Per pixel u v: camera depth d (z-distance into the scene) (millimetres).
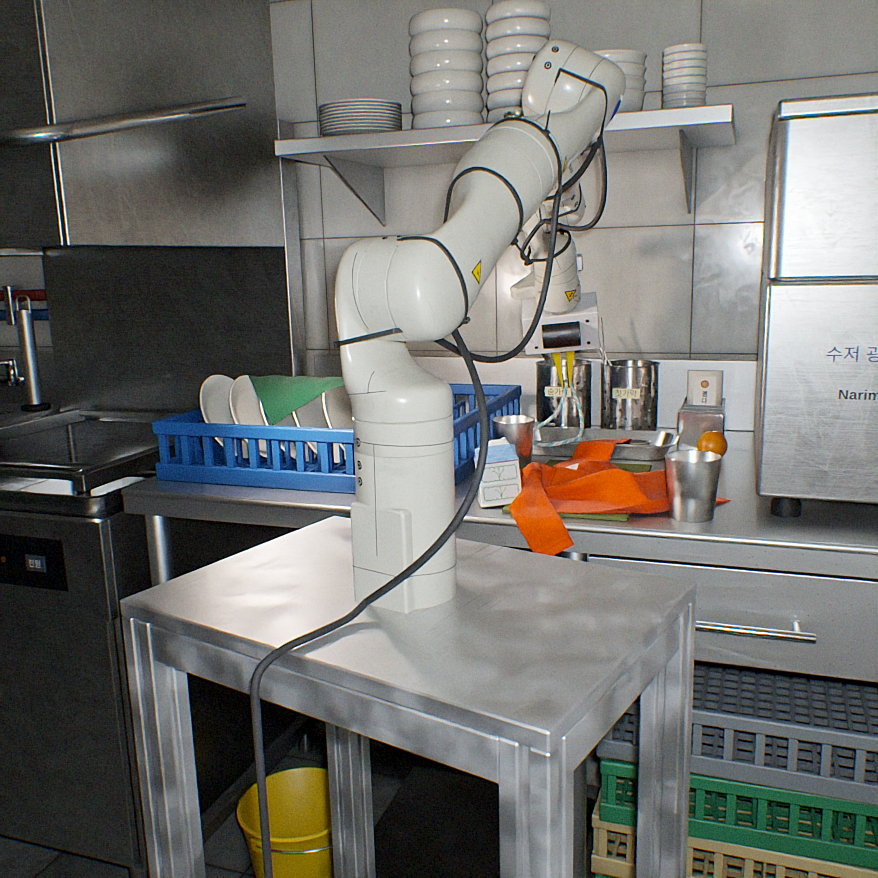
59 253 2100
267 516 1306
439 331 735
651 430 1583
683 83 1402
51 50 1242
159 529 1407
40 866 1773
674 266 1703
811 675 1514
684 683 825
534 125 873
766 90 1587
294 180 1915
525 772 600
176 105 1461
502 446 1220
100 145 1344
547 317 1435
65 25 1265
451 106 1568
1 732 1560
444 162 1778
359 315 746
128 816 1497
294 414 1397
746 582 1088
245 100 1643
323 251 1947
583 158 1719
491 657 684
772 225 1069
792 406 1097
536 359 1810
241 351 1985
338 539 985
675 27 1616
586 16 1664
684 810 866
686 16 1607
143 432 2103
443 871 1568
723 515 1163
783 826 1274
